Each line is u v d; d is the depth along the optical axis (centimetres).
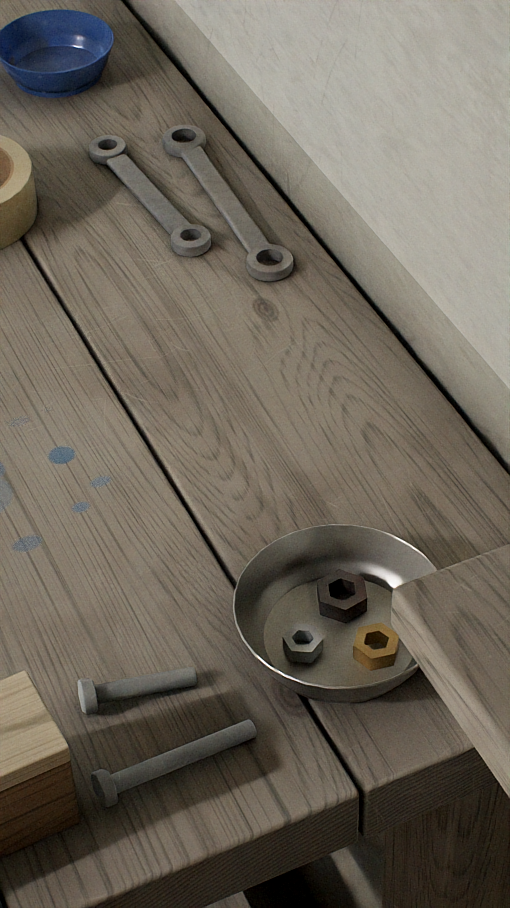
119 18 137.0
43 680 89.8
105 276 113.7
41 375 106.9
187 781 85.1
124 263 114.6
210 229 117.1
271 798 84.3
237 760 85.9
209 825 83.3
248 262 113.0
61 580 94.7
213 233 116.8
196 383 106.0
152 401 104.9
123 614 92.9
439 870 101.4
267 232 116.7
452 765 86.5
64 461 101.3
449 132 94.4
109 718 88.0
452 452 101.2
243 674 89.8
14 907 80.4
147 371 106.9
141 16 137.6
